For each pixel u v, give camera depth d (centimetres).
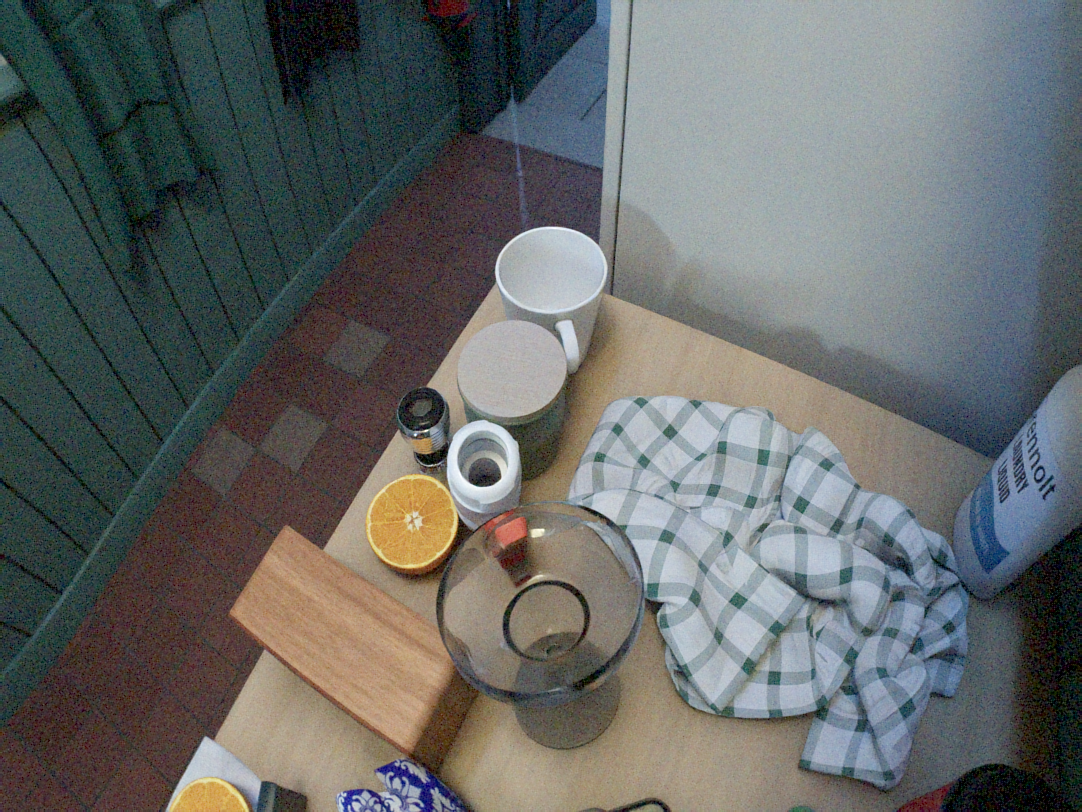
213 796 33.3
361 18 165.5
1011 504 38.8
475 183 220.2
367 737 39.7
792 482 46.1
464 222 208.1
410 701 32.9
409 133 211.5
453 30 206.2
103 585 132.3
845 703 40.1
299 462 156.7
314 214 179.8
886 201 46.1
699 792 37.9
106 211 103.0
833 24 38.7
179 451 151.6
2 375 96.4
